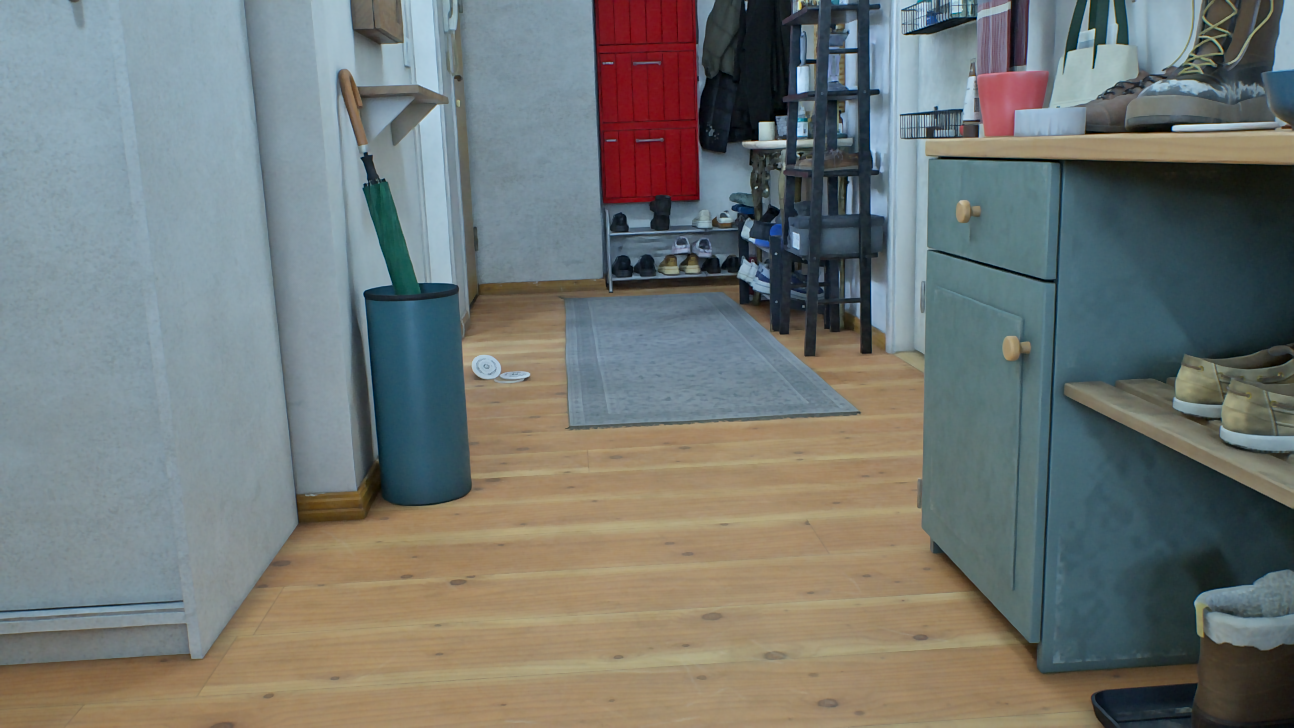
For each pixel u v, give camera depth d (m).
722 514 2.182
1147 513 1.458
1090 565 1.467
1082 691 1.445
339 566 1.980
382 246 2.278
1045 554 1.464
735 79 5.280
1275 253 1.396
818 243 3.653
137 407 1.587
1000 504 1.557
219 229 1.806
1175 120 1.287
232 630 1.727
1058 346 1.402
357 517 2.231
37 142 1.504
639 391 3.271
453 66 4.907
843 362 3.612
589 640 1.647
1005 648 1.573
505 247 5.607
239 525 1.837
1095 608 1.481
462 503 2.309
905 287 3.663
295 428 2.199
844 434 2.737
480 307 5.182
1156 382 1.392
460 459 2.336
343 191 2.250
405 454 2.280
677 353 3.847
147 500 1.616
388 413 2.275
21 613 1.633
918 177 3.567
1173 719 1.362
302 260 2.132
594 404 3.133
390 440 2.287
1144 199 1.370
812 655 1.573
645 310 4.869
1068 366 1.408
